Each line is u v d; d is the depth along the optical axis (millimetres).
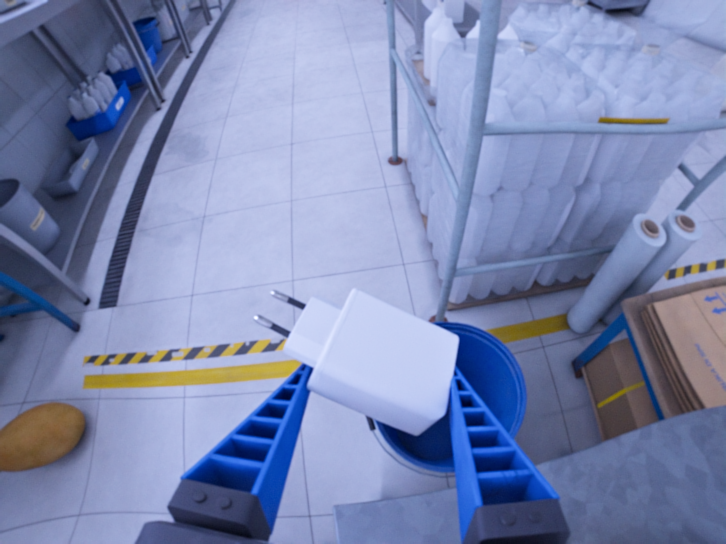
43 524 908
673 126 595
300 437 1056
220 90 2222
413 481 964
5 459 863
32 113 1638
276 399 155
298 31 2703
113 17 1621
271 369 1179
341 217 1505
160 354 1226
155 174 1790
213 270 1410
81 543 874
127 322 1307
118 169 1874
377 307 181
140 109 2264
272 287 1349
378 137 1773
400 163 1652
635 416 776
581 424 993
